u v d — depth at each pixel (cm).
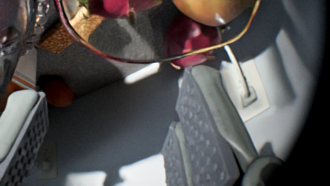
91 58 48.6
